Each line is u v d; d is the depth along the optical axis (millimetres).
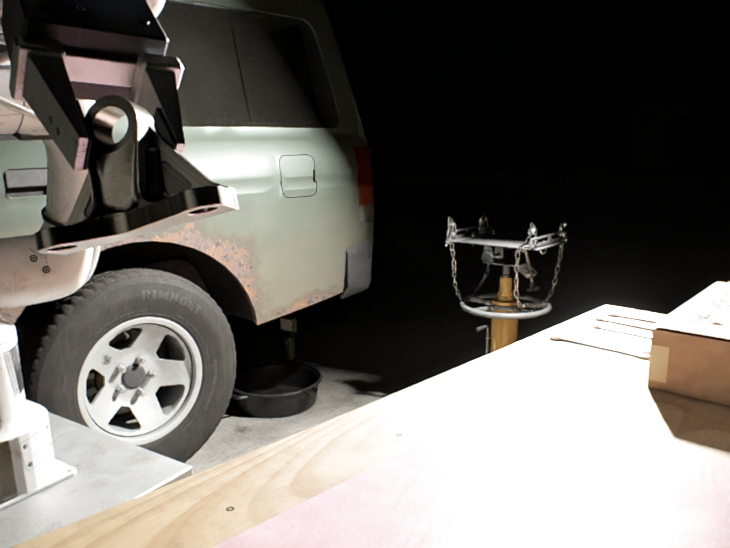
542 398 779
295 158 2192
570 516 524
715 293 953
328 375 3049
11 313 1591
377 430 699
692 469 594
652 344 791
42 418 701
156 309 1906
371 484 583
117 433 1900
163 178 296
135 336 2018
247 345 3533
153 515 536
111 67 334
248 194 2057
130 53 339
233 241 2039
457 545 489
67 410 1746
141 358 1951
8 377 665
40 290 682
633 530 501
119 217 289
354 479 593
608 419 713
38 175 1602
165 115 310
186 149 1908
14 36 326
